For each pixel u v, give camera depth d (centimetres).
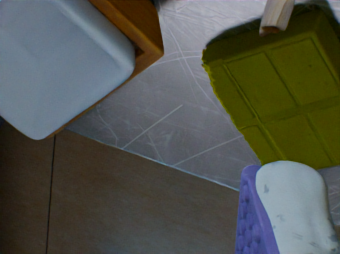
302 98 39.2
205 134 45.1
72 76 40.6
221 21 39.8
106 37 36.4
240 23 39.5
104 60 38.6
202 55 40.7
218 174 46.9
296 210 12.7
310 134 40.5
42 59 42.0
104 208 210.0
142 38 37.2
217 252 207.4
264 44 38.1
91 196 208.5
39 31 40.7
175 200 199.2
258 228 12.7
